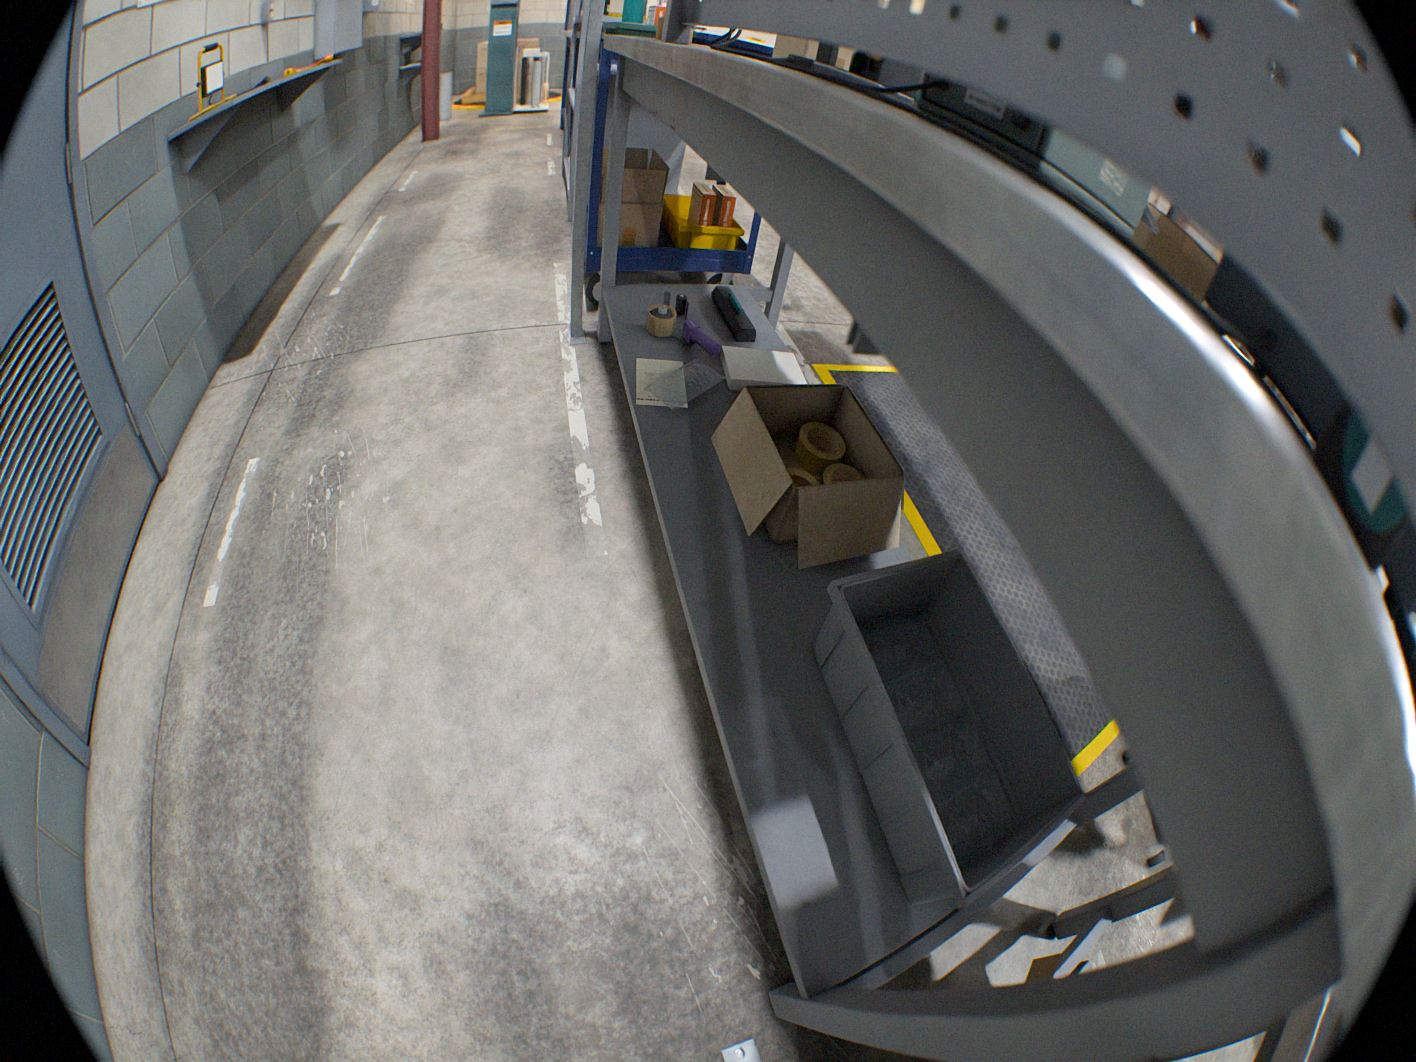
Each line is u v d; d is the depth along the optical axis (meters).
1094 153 0.324
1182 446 0.102
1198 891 0.104
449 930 0.585
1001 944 0.686
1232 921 0.079
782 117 0.301
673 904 0.704
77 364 0.398
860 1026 0.356
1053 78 0.145
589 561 1.103
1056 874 0.780
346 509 1.034
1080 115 0.139
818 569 0.946
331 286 1.678
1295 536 0.063
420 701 0.818
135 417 0.713
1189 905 0.106
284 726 0.686
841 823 0.653
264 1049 0.277
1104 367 0.128
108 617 0.551
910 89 0.427
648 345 1.316
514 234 2.157
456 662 0.887
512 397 1.397
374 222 2.158
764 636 0.834
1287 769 0.075
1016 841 0.560
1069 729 1.014
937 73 0.200
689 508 0.980
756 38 6.485
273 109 1.266
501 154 3.181
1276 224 0.067
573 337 1.634
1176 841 0.124
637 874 0.726
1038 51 0.146
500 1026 0.508
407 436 1.224
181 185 0.755
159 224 0.686
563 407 1.408
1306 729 0.053
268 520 0.946
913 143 0.194
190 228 0.884
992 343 0.231
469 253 1.973
